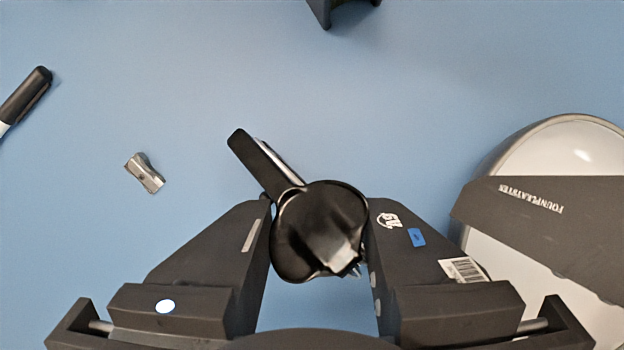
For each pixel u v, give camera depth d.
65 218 0.211
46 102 0.207
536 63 0.203
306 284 0.211
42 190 0.210
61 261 0.212
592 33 0.201
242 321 0.098
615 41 0.201
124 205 0.210
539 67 0.203
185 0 0.203
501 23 0.202
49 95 0.207
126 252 0.211
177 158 0.208
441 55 0.204
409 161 0.207
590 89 0.204
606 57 0.202
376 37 0.204
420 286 0.089
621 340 0.172
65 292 0.213
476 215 0.093
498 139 0.206
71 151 0.208
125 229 0.211
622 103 0.204
